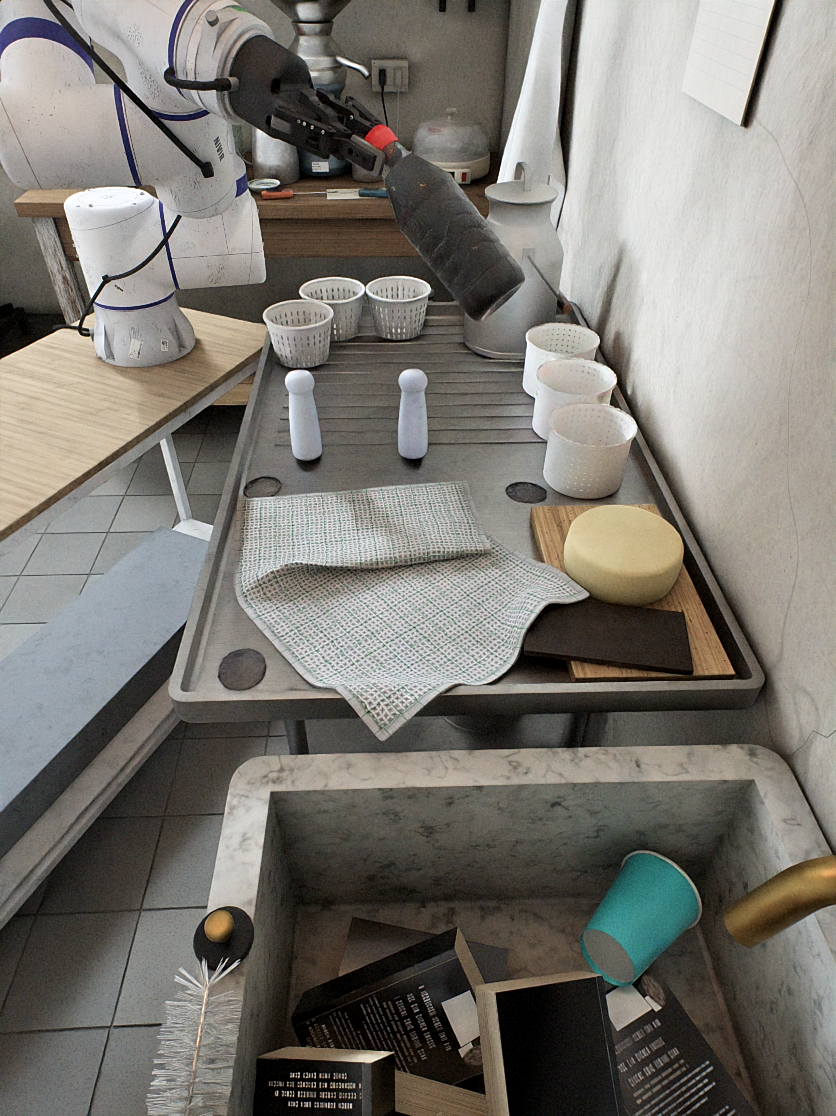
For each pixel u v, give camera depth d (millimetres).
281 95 706
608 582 821
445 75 2404
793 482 715
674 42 999
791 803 691
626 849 797
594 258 1384
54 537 2317
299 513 1001
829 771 665
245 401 2543
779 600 743
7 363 1471
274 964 707
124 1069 1257
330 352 1374
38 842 1400
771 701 762
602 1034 641
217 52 702
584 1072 625
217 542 915
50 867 1393
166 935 1417
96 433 1277
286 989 779
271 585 883
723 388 860
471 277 698
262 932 648
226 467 2618
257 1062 611
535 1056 617
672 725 1035
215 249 1372
